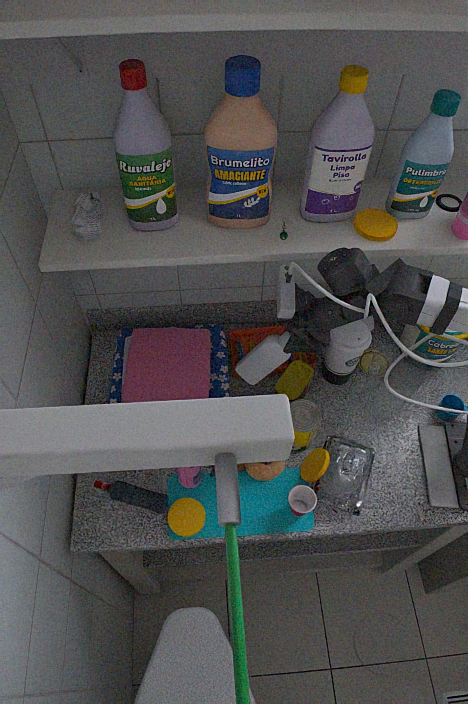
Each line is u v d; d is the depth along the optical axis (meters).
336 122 0.698
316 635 1.609
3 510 0.678
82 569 1.059
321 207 0.816
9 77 0.723
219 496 0.166
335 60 0.740
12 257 0.764
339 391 1.140
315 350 0.877
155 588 1.589
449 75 0.767
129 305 1.187
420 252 0.824
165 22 0.505
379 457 1.046
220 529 0.953
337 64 0.745
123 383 1.084
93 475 1.017
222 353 1.156
